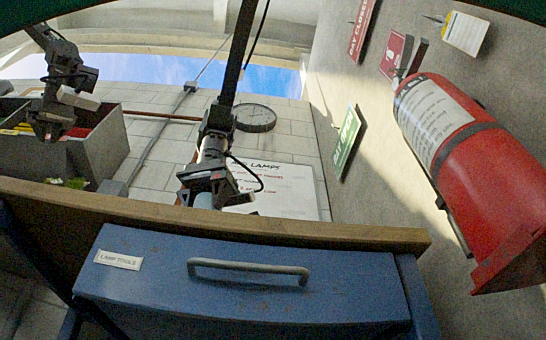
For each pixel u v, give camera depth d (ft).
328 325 1.089
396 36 2.420
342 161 3.556
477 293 0.720
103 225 1.244
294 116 6.216
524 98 1.014
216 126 1.932
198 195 1.563
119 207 1.279
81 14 11.641
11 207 1.236
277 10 12.560
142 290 1.043
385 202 2.414
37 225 1.344
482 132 0.906
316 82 6.387
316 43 6.960
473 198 0.823
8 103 3.411
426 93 1.243
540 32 0.876
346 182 3.553
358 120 3.120
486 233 0.738
